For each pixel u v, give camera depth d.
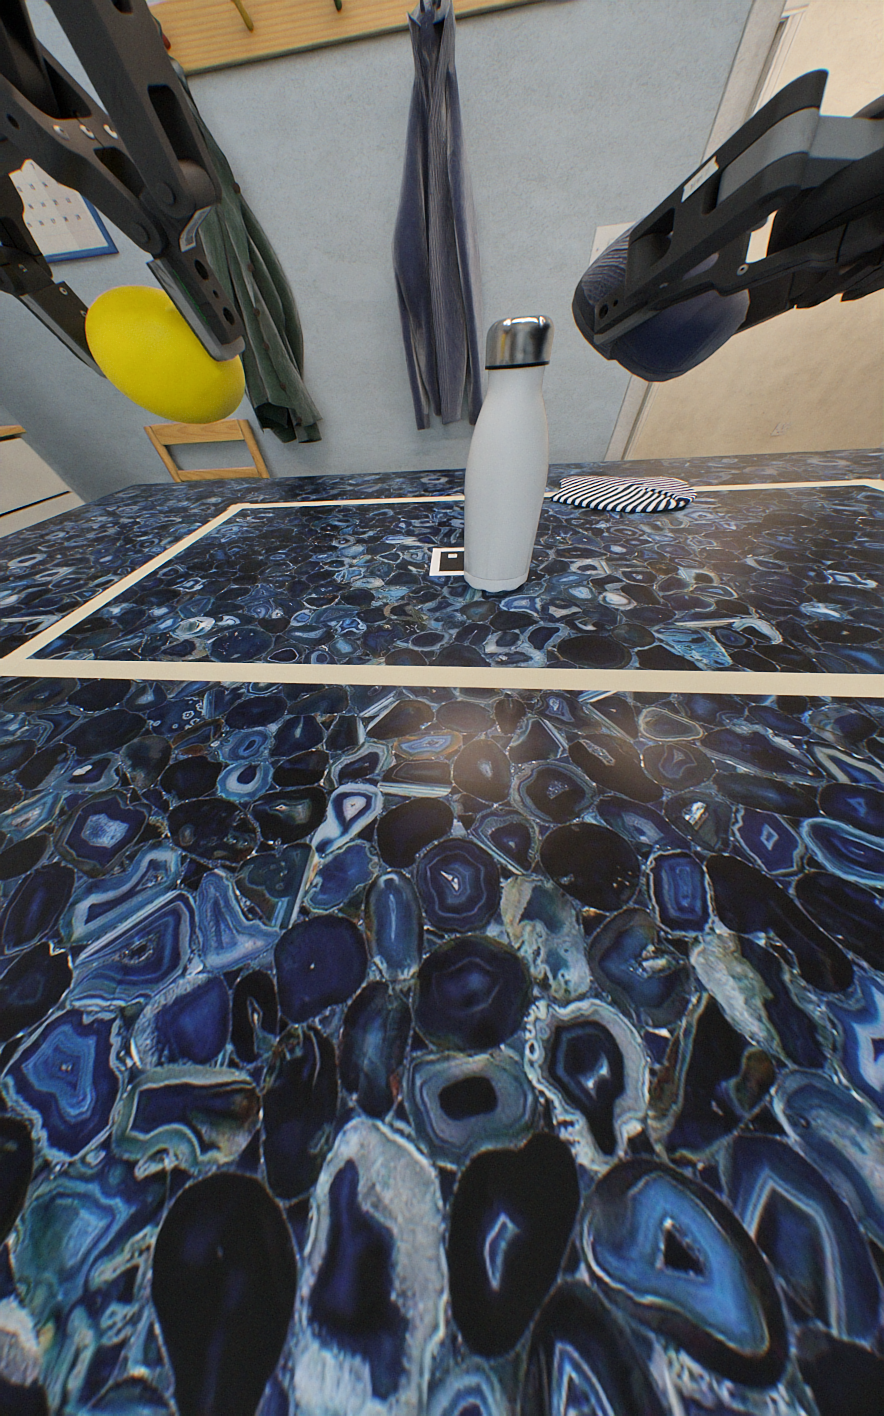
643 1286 0.102
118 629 0.392
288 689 0.300
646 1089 0.128
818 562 0.397
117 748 0.264
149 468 1.455
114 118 0.100
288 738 0.260
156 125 0.101
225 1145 0.125
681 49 0.659
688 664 0.290
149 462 1.433
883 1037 0.133
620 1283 0.102
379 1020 0.146
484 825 0.203
